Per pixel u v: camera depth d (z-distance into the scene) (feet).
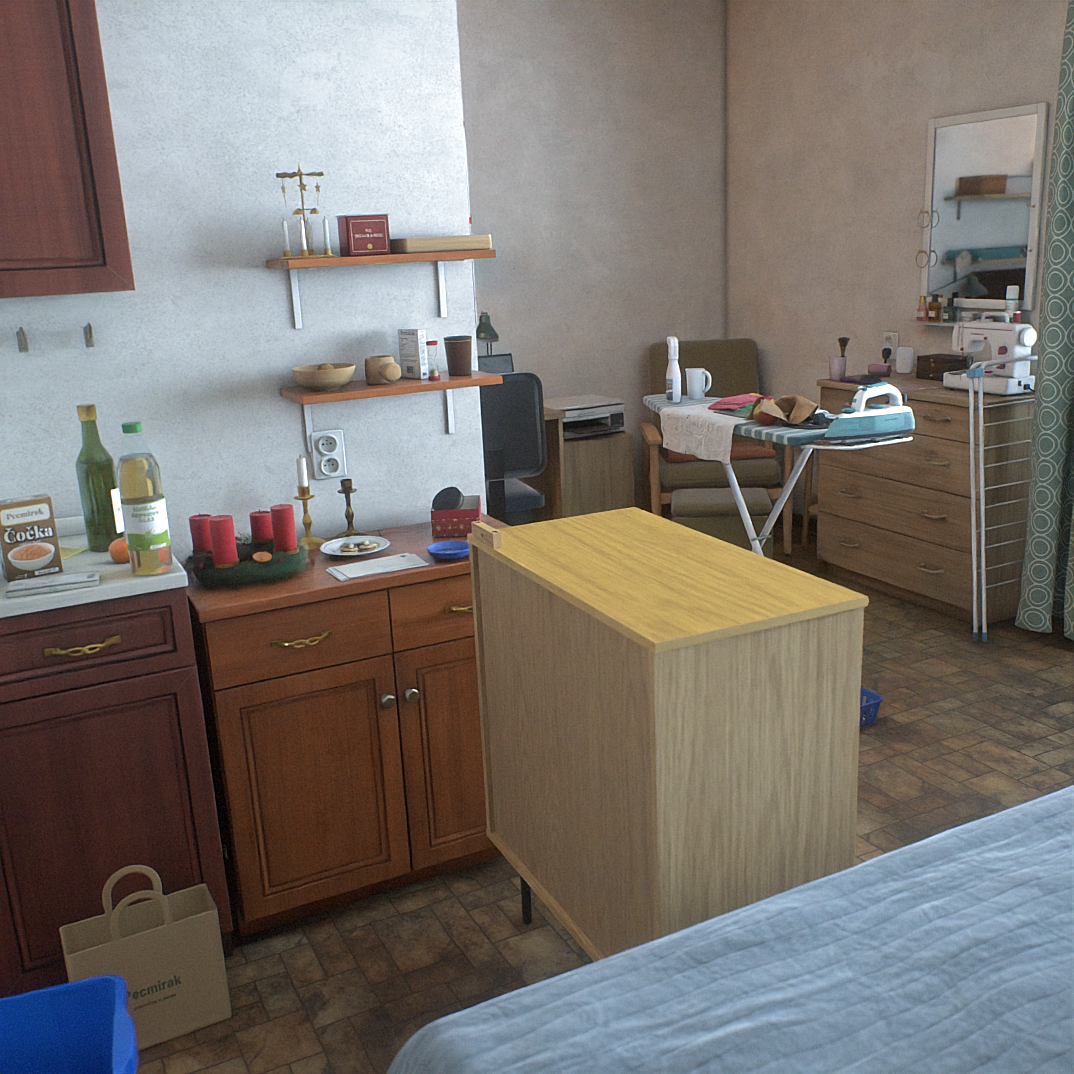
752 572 6.351
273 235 8.235
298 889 8.028
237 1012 7.347
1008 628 13.523
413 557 8.133
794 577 6.225
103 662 6.865
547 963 7.692
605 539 7.186
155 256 7.899
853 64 15.849
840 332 16.967
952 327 15.016
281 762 7.771
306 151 8.210
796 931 5.101
